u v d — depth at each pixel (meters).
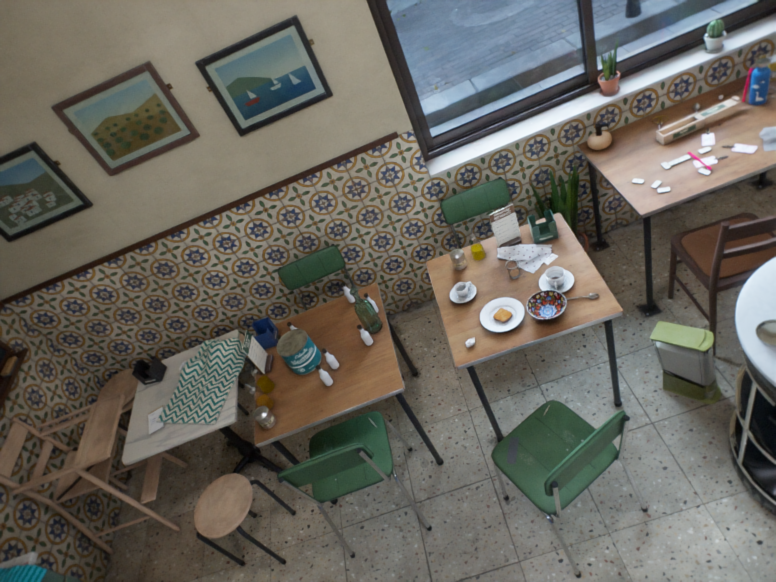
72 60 2.322
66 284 3.059
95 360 3.473
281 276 3.054
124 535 3.186
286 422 2.349
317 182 2.892
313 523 2.808
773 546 2.077
